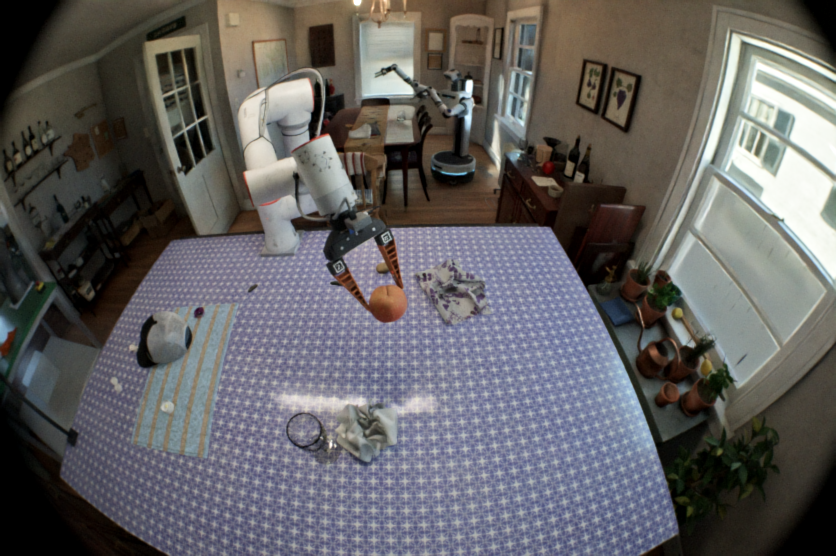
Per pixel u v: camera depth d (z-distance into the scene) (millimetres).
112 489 338
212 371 717
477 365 801
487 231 1278
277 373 749
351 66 4048
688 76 847
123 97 1819
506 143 2948
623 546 383
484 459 602
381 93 4420
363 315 925
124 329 769
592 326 897
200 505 423
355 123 2899
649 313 1117
